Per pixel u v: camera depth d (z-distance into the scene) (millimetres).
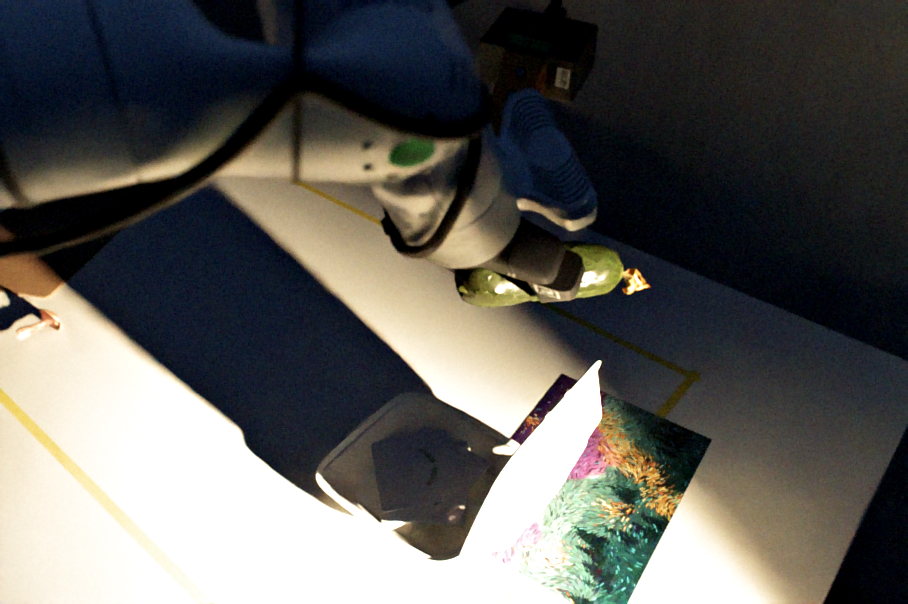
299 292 1147
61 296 1132
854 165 1256
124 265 1198
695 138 1417
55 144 224
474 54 1658
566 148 416
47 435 912
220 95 233
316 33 250
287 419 938
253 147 252
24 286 1144
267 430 923
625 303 1133
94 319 1090
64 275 1168
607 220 1646
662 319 1104
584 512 831
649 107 1447
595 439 916
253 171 267
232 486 855
